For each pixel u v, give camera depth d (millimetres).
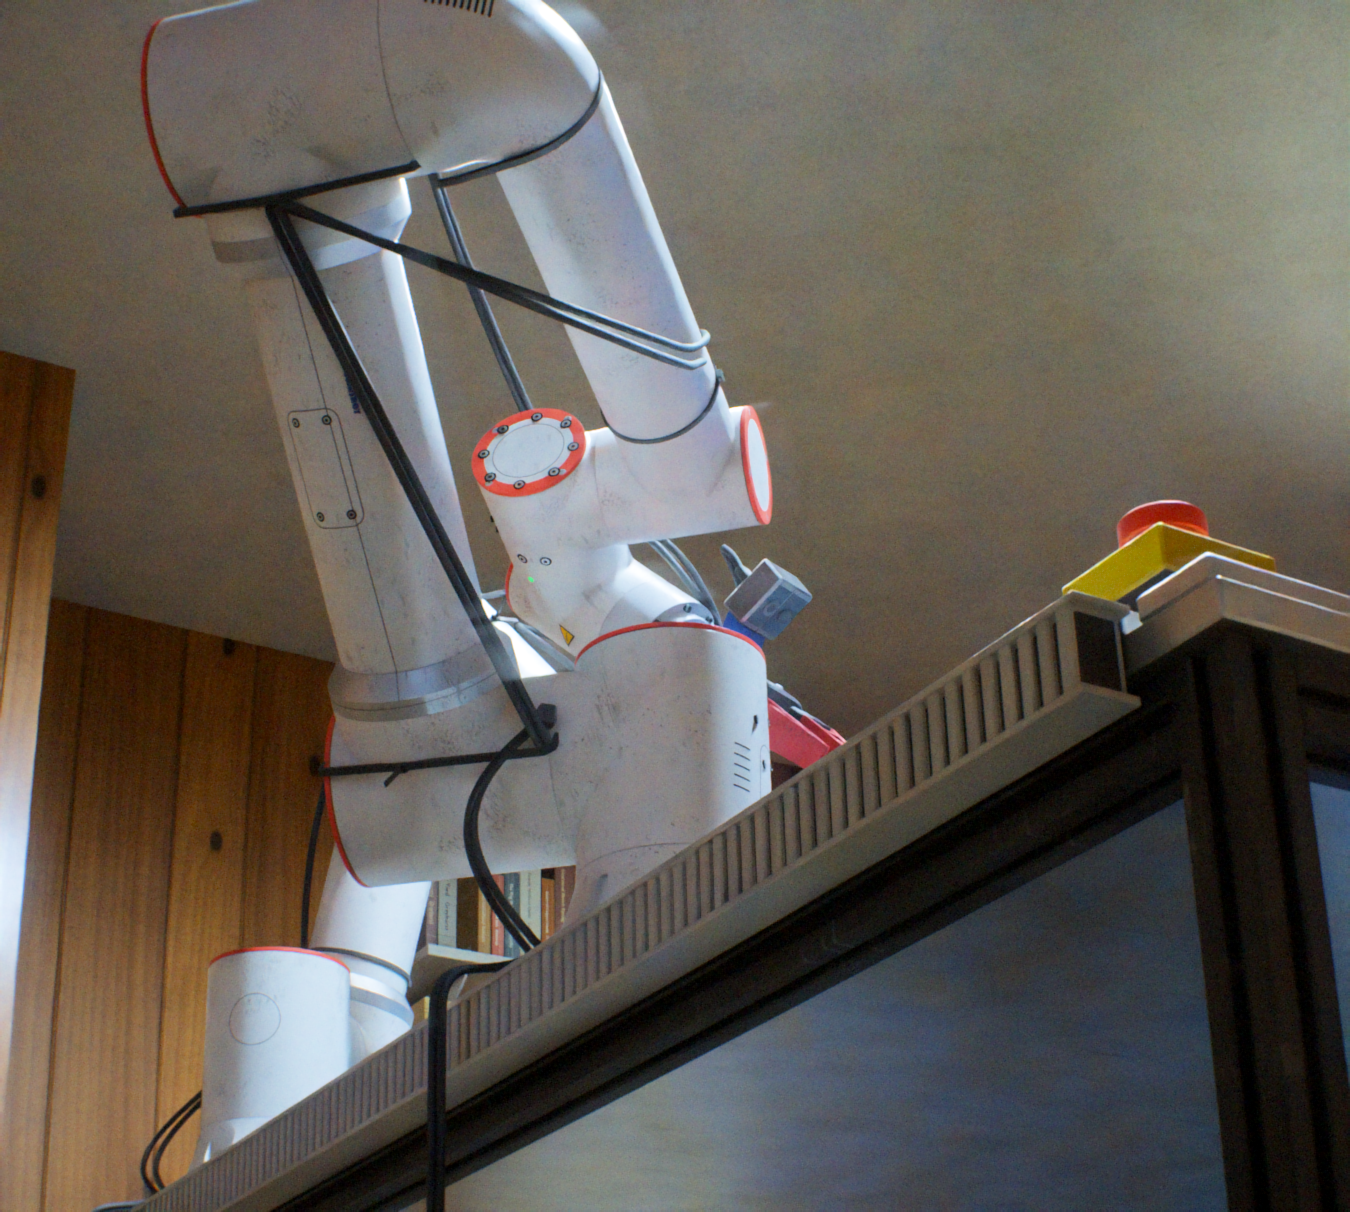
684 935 1168
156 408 3809
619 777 1408
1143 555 1033
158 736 4353
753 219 3422
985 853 1041
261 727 4473
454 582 1363
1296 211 3426
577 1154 1585
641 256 1433
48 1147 3925
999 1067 1437
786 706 1657
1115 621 974
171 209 3356
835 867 1095
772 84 3162
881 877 1117
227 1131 1859
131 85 3116
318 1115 1526
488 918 4250
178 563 4255
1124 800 1002
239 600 4383
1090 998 1328
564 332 3659
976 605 4475
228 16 1320
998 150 3294
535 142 1329
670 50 3096
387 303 1370
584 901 1383
